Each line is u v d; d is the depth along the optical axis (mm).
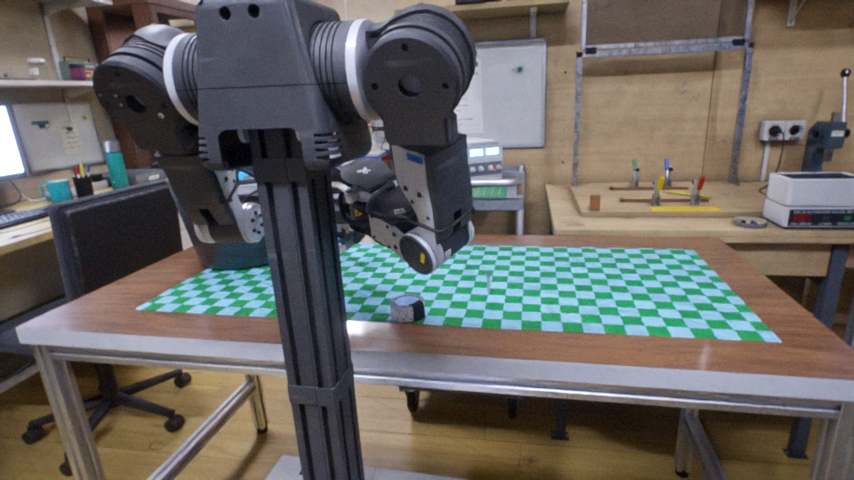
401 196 629
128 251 1533
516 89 1960
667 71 1857
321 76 455
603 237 1316
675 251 1180
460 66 444
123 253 1516
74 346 916
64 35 2437
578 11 1848
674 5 1789
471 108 2011
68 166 2448
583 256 1174
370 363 798
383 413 1802
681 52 1830
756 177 1913
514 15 1870
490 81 1968
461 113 2024
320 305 551
